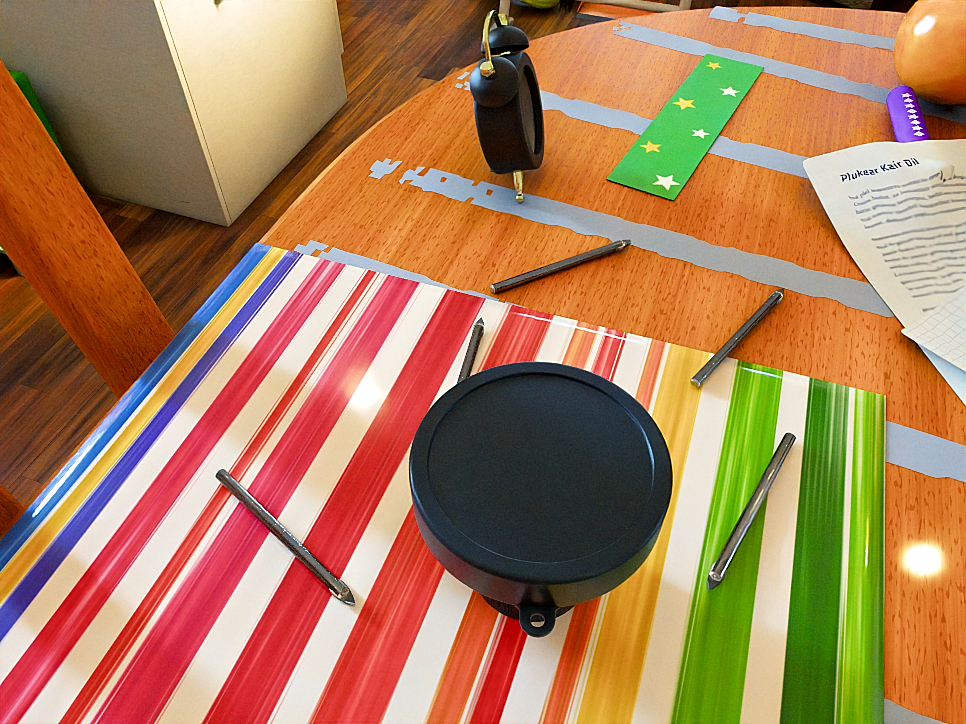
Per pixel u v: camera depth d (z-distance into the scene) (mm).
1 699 271
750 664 276
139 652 282
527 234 443
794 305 401
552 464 245
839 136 508
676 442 342
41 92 1543
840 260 424
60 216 355
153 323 416
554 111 533
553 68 574
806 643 281
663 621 288
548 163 491
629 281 415
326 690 272
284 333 391
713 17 627
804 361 375
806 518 316
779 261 424
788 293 407
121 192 1685
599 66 575
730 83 554
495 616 290
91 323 381
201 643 284
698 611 290
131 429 351
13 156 330
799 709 266
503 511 234
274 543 311
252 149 1643
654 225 447
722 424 349
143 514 321
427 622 288
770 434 345
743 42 598
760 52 587
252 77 1578
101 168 1649
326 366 375
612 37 606
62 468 337
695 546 308
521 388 266
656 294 408
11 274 1542
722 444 341
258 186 1701
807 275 416
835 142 503
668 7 2054
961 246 426
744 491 325
